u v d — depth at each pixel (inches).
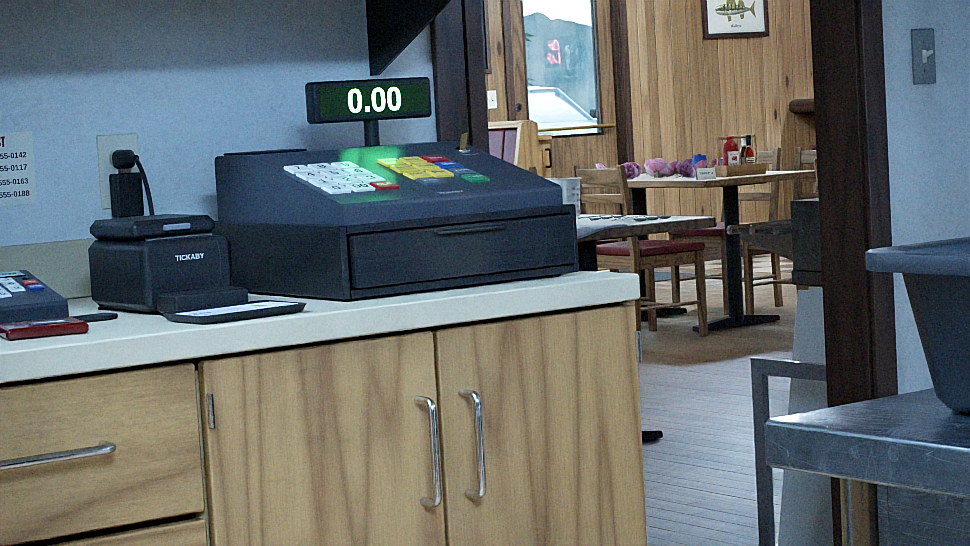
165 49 123.81
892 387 161.28
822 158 162.61
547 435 111.67
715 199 555.10
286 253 112.03
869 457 57.47
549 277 115.67
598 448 113.82
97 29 121.14
